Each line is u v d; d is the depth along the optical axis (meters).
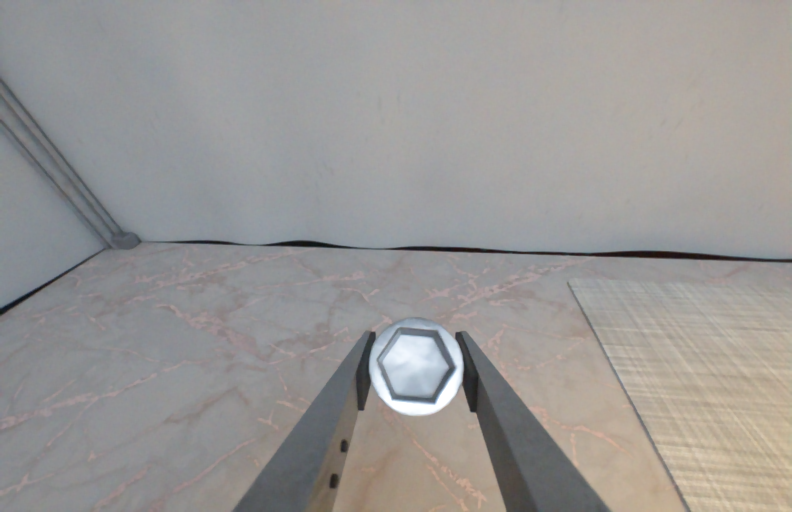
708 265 0.317
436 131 0.275
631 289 0.289
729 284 0.290
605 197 0.296
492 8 0.214
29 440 0.198
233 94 0.273
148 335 0.267
